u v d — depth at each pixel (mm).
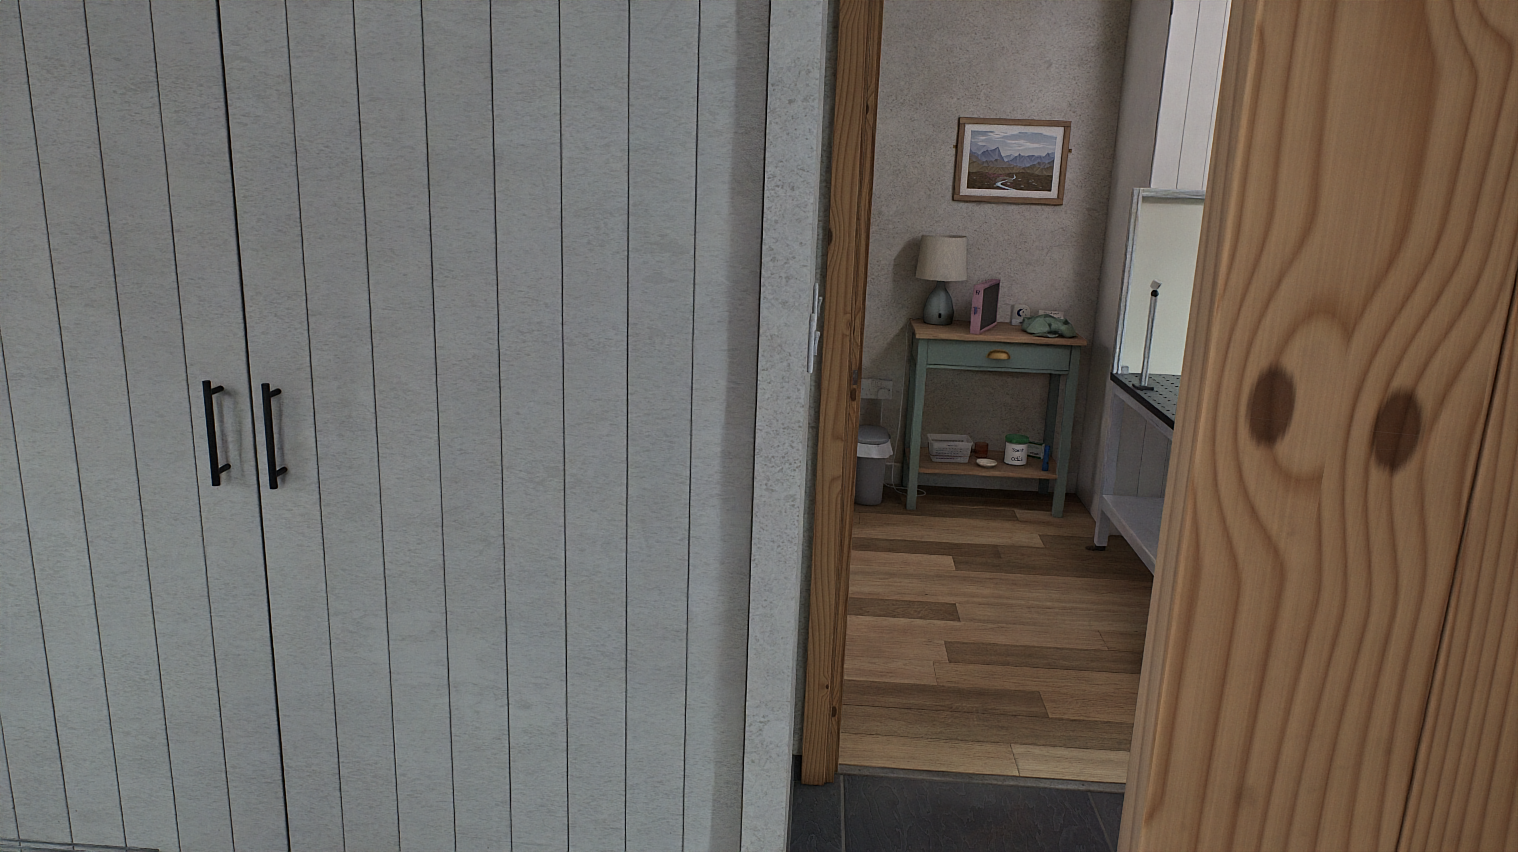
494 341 1650
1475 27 446
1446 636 511
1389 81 454
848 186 2285
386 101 1572
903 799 2598
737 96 1537
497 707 1805
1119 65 4541
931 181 4708
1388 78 454
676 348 1633
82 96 1599
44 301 1682
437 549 1741
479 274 1625
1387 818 536
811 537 2501
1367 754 528
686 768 1809
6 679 1854
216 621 1800
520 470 1698
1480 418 484
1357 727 526
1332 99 458
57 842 1929
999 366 4508
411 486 1717
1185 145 4034
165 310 1672
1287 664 521
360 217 1616
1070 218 4708
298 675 1815
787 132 1508
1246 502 504
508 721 1812
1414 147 460
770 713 1732
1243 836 546
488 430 1685
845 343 2368
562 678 1783
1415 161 461
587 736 1807
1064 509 4763
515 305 1633
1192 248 4022
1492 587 503
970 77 4592
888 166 4705
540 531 1721
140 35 1572
